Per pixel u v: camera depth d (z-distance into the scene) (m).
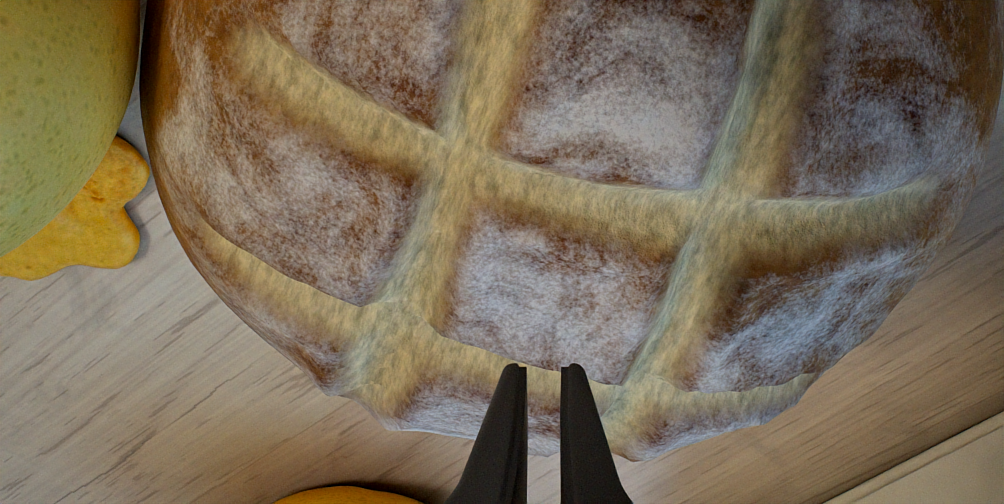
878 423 0.498
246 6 0.320
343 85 0.314
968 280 0.455
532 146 0.306
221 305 0.465
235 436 0.506
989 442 0.482
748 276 0.325
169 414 0.499
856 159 0.321
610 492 0.249
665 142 0.307
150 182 0.432
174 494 0.527
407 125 0.316
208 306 0.465
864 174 0.322
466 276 0.324
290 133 0.318
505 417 0.264
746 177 0.319
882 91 0.321
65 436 0.507
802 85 0.313
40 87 0.319
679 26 0.302
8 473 0.520
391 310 0.345
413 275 0.336
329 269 0.332
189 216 0.352
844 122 0.318
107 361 0.482
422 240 0.327
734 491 0.523
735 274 0.325
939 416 0.496
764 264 0.324
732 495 0.524
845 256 0.330
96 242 0.440
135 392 0.492
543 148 0.306
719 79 0.303
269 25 0.315
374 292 0.334
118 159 0.420
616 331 0.330
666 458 0.511
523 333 0.334
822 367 0.353
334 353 0.350
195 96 0.331
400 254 0.327
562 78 0.302
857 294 0.342
